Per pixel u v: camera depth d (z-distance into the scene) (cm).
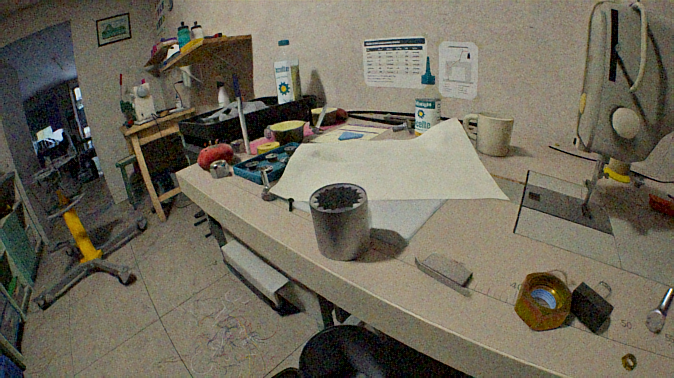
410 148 42.2
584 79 18.5
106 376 63.7
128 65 182.7
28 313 75.9
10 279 75.9
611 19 11.3
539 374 10.6
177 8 135.7
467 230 22.6
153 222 174.3
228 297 111.1
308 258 21.0
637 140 14.1
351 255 20.2
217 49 109.8
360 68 75.3
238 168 36.4
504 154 37.6
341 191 21.7
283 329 96.3
